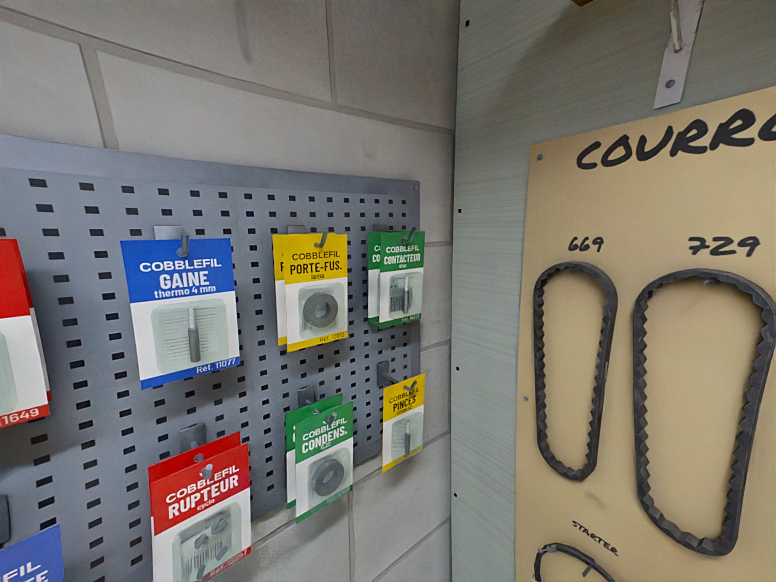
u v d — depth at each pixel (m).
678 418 0.450
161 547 0.380
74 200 0.345
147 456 0.408
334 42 0.497
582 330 0.515
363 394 0.586
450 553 0.822
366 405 0.593
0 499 0.347
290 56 0.463
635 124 0.443
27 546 0.319
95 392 0.373
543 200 0.534
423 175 0.629
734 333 0.404
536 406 0.566
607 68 0.473
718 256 0.404
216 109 0.419
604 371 0.489
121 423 0.389
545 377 0.568
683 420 0.447
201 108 0.410
